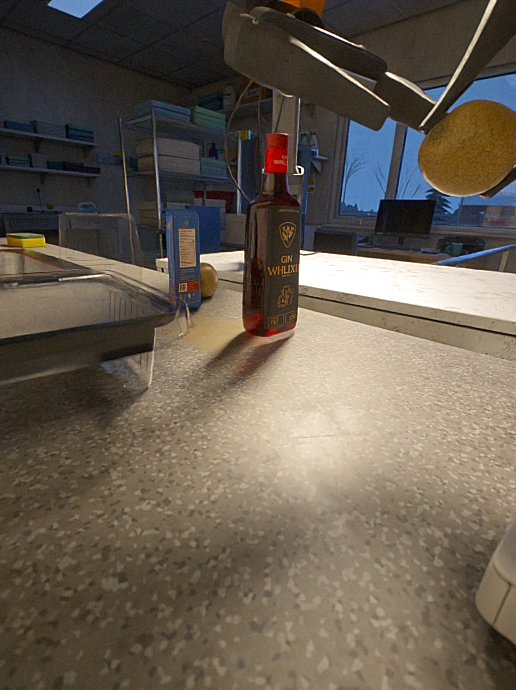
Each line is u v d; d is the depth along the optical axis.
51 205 3.945
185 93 5.114
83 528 0.131
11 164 3.684
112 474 0.158
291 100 0.636
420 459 0.176
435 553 0.127
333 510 0.144
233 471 0.163
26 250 0.870
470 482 0.162
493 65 2.805
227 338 0.330
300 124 4.089
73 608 0.105
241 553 0.124
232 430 0.193
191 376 0.254
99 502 0.143
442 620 0.106
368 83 0.276
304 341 0.332
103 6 3.106
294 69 0.192
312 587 0.114
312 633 0.101
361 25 3.255
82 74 4.130
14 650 0.095
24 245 0.935
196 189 5.631
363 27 3.289
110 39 3.716
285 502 0.147
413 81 3.203
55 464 0.163
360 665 0.094
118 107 4.511
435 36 3.011
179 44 3.770
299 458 0.173
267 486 0.155
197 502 0.145
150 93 4.754
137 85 4.606
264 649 0.097
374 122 0.177
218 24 3.333
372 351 0.313
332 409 0.218
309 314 0.421
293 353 0.302
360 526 0.137
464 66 0.177
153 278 0.599
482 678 0.093
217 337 0.332
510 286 0.589
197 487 0.153
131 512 0.139
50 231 4.331
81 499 0.144
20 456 0.167
